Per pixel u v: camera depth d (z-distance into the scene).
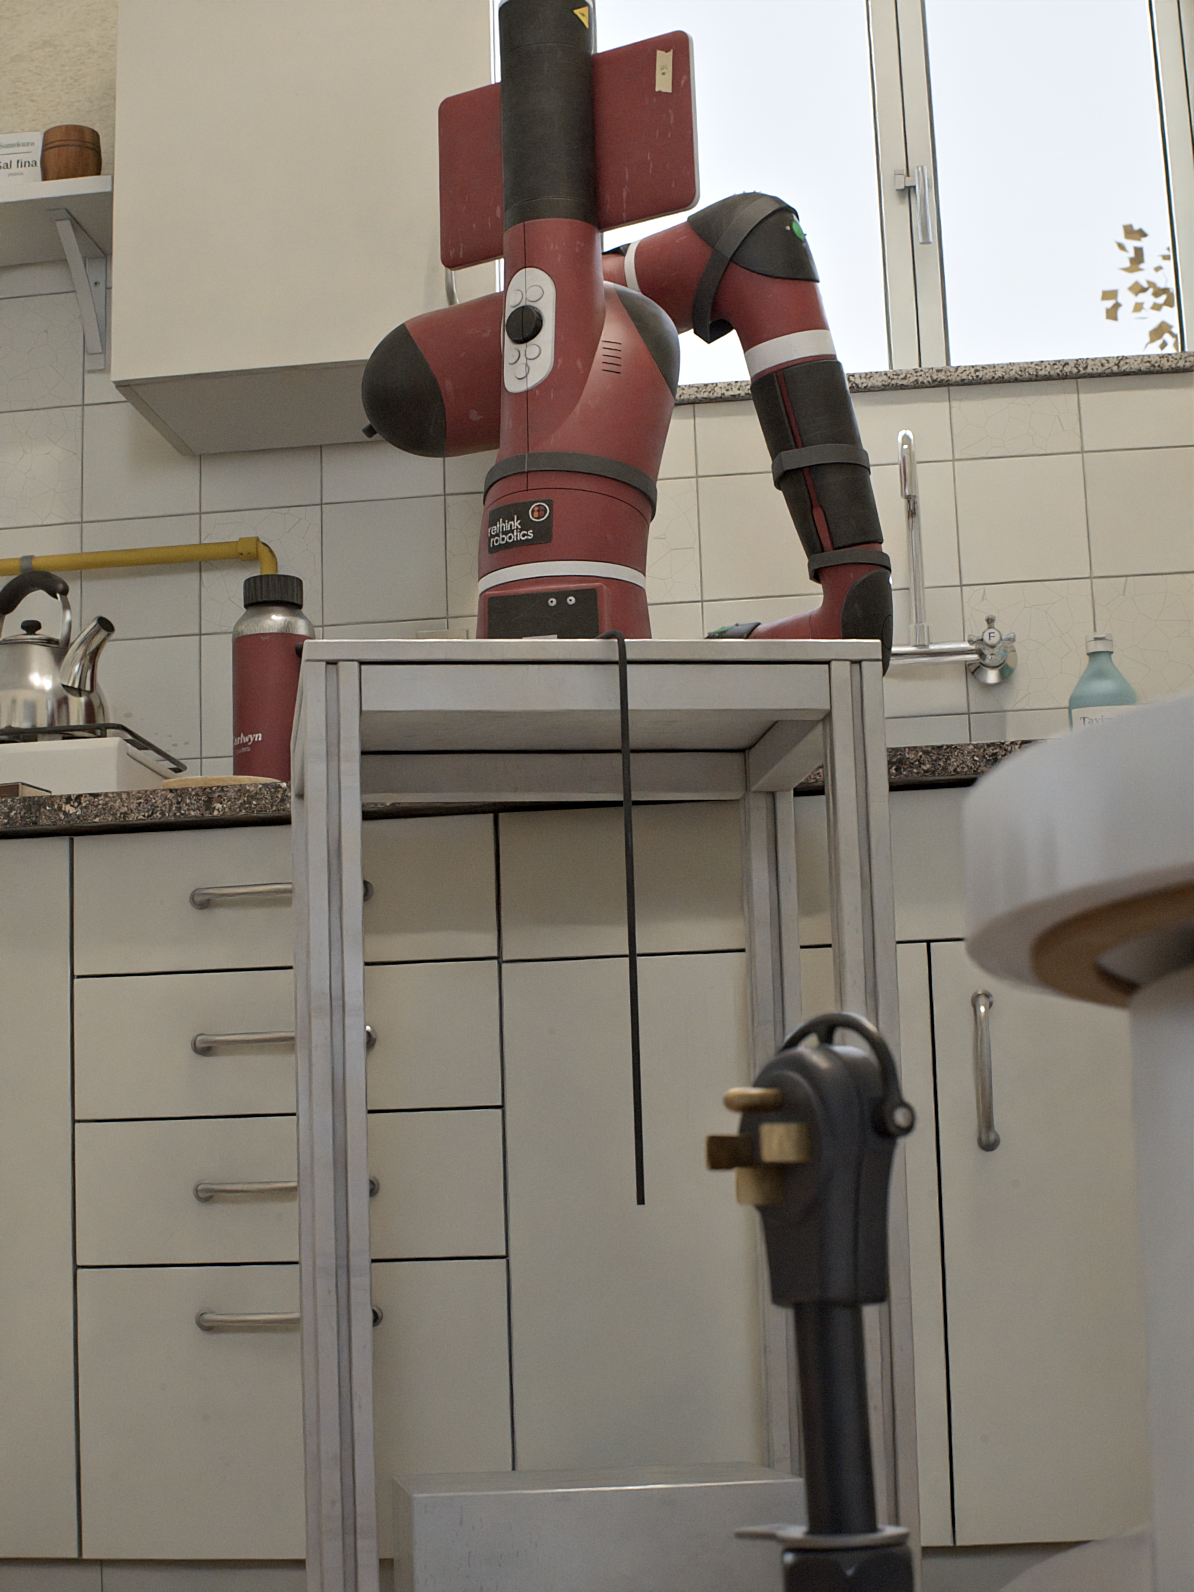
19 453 3.400
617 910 2.618
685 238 2.708
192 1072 2.649
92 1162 2.648
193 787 2.655
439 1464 2.553
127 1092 2.655
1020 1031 2.547
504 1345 2.564
